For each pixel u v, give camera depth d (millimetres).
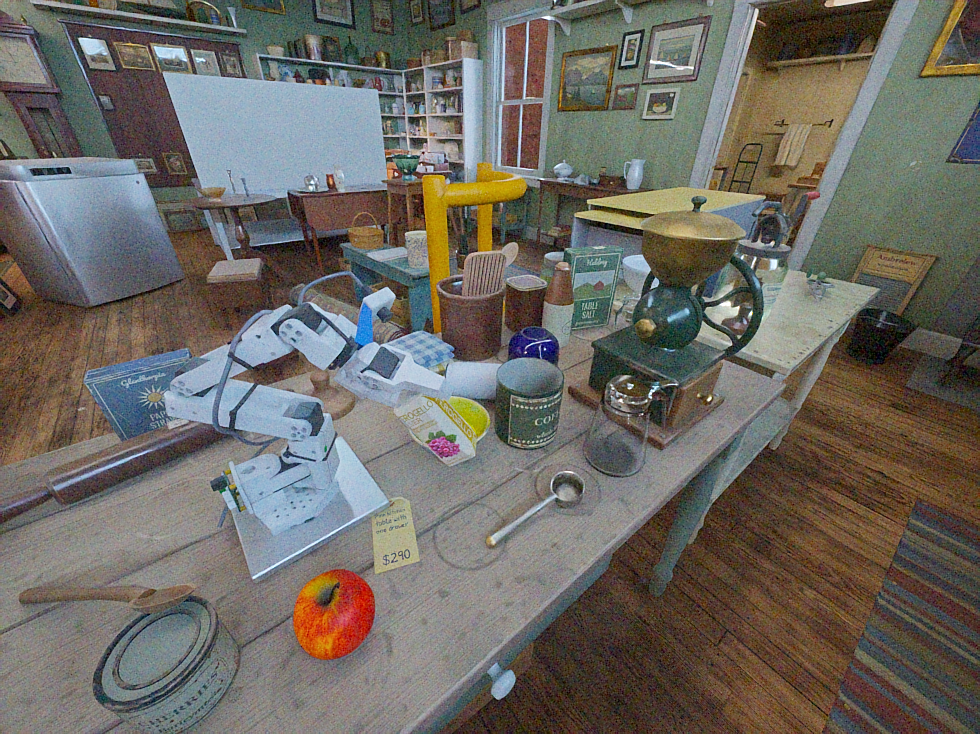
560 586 420
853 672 1008
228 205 2844
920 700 960
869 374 2307
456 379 672
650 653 1040
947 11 2091
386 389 387
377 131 3864
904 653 1047
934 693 973
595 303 941
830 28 5371
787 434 1823
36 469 547
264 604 398
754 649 1053
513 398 553
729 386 765
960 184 2235
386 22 5597
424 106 5688
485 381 670
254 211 5530
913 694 970
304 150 3555
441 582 421
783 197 6175
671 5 3074
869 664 1024
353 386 410
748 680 992
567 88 4005
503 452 595
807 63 5609
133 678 287
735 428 654
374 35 5595
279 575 424
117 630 375
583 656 1031
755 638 1076
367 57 5424
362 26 5463
